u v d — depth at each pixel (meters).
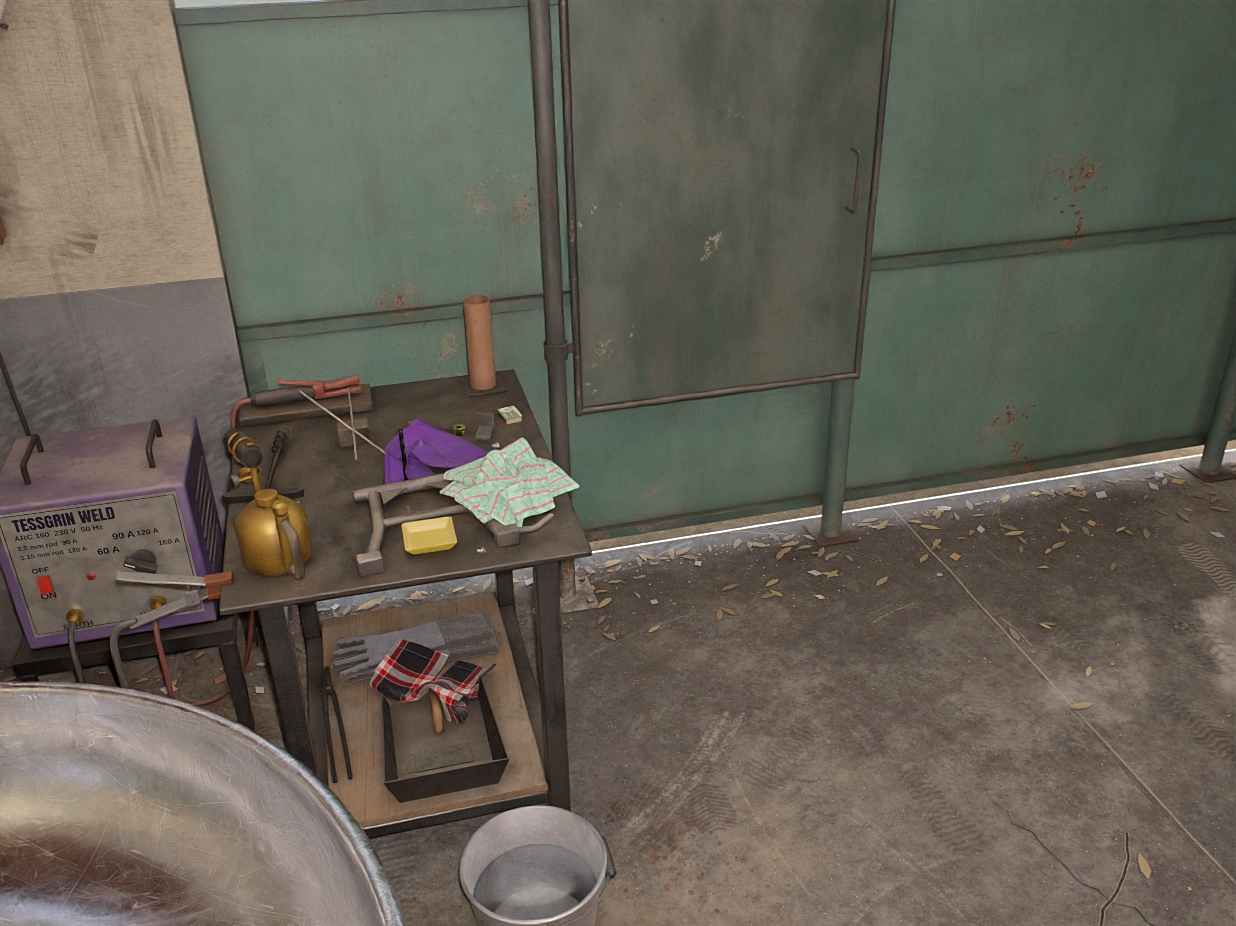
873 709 2.586
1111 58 2.812
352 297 2.612
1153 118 2.923
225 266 2.506
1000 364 3.173
